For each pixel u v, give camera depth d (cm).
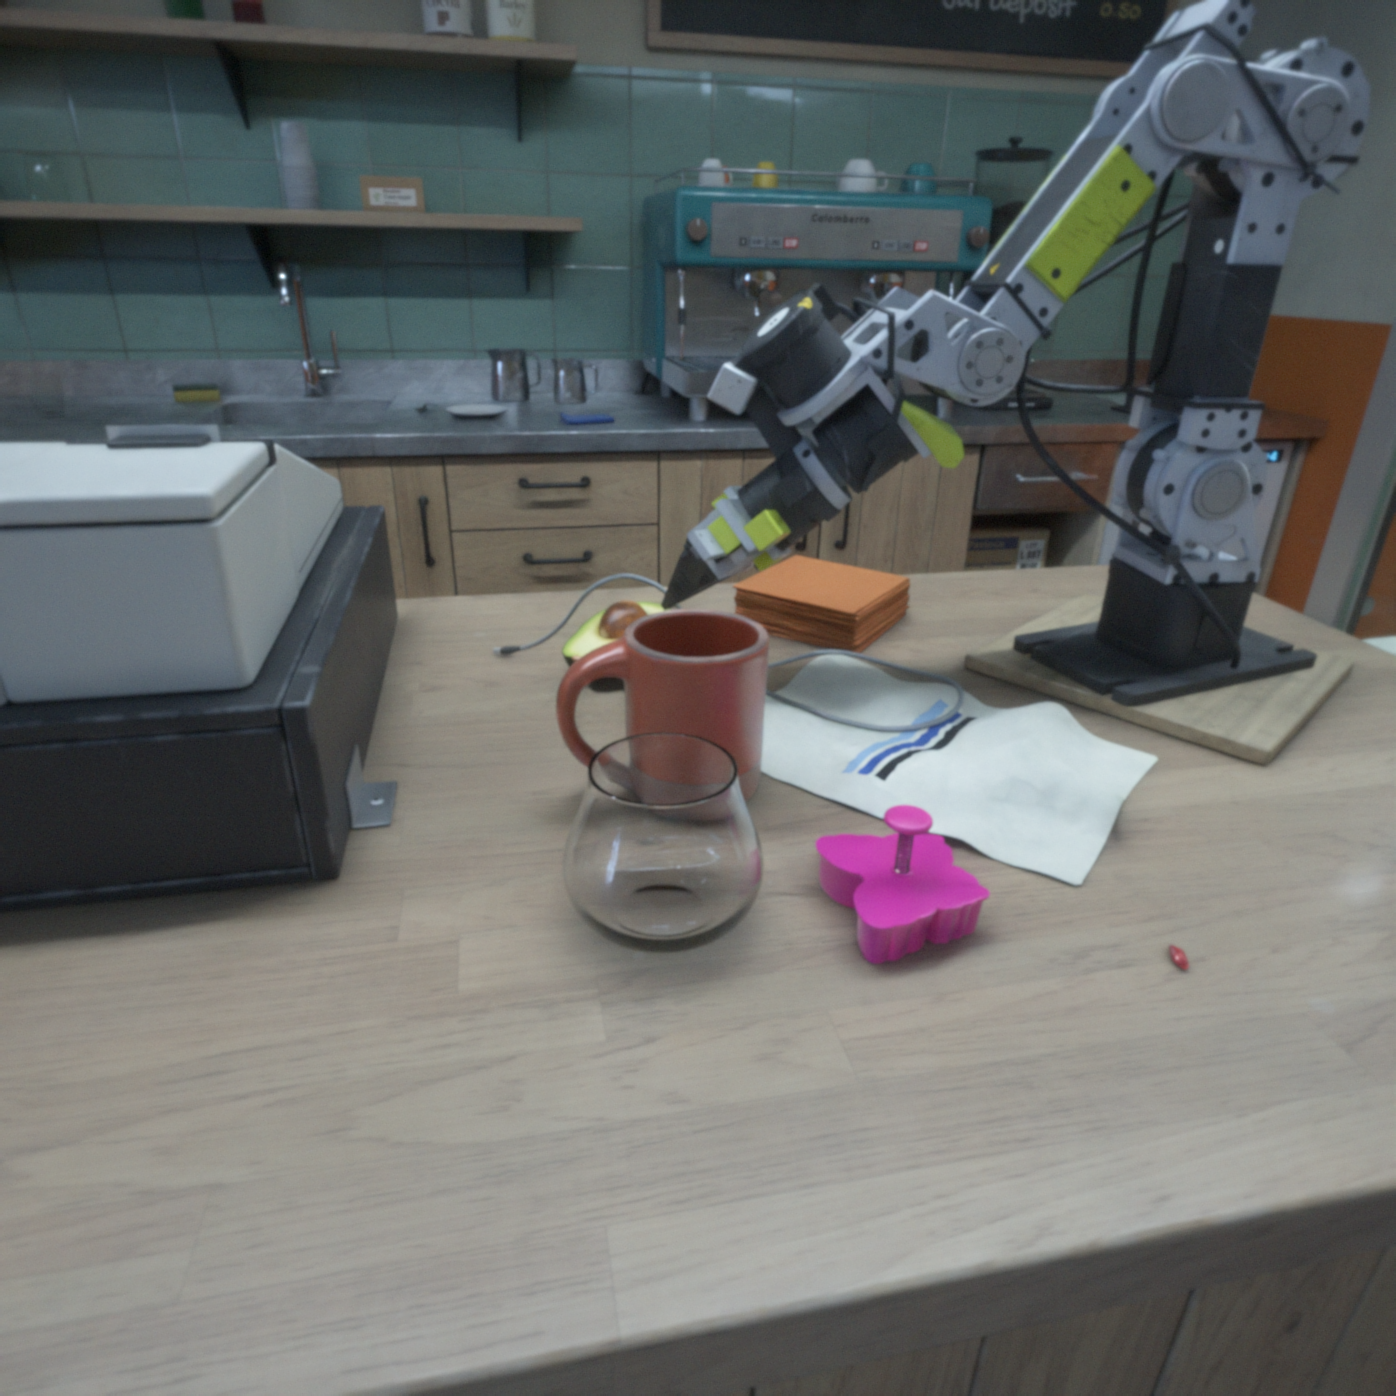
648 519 202.9
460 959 44.8
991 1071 39.2
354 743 57.7
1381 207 208.6
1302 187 60.3
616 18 213.4
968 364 61.3
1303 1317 43.7
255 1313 29.7
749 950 45.7
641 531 203.7
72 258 210.5
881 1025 41.4
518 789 59.1
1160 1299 40.5
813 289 61.7
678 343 219.9
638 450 194.1
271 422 222.0
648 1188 34.0
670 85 220.3
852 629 79.5
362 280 224.1
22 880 46.5
